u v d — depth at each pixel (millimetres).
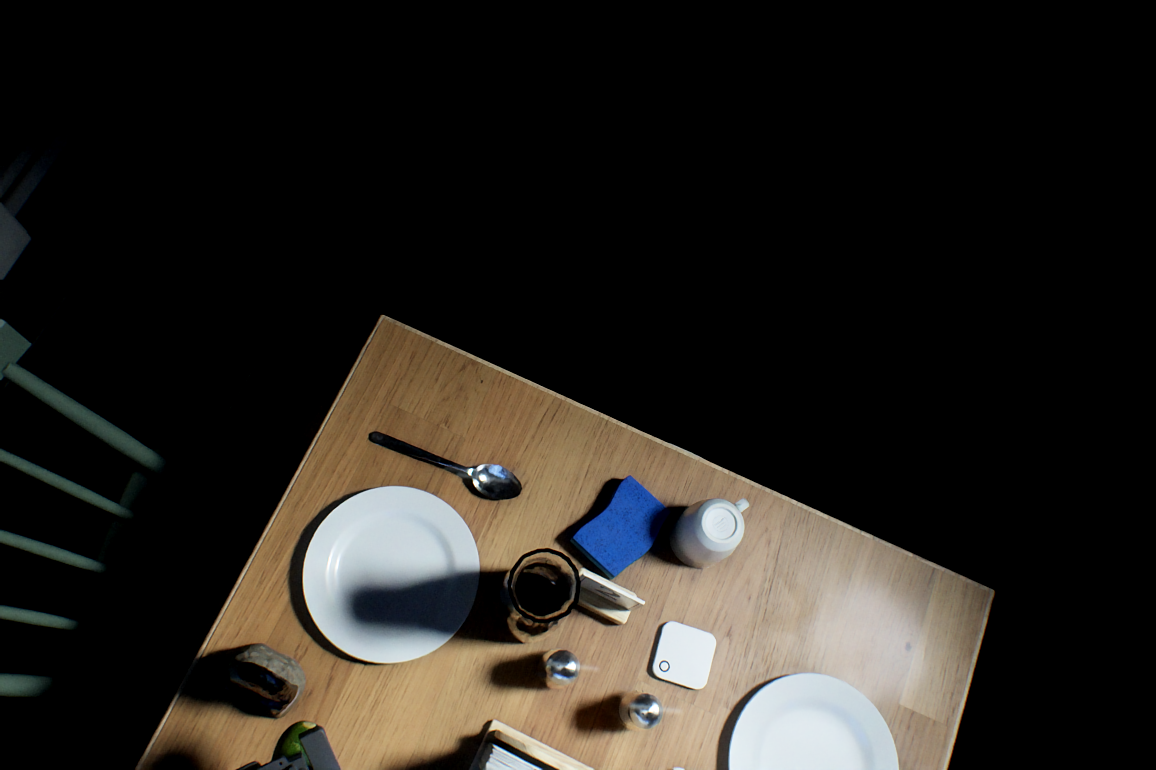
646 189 2119
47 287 1897
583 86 2179
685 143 2166
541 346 1981
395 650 1051
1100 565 1982
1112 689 1907
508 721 1059
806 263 2111
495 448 1148
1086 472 2040
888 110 2257
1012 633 1917
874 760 1078
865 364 2055
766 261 2101
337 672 1053
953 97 2290
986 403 2061
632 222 2091
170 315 1910
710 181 2144
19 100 1856
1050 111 2311
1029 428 2055
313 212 2010
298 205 2011
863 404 2027
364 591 1075
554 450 1156
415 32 2169
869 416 2020
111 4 1997
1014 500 2002
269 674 940
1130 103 2347
